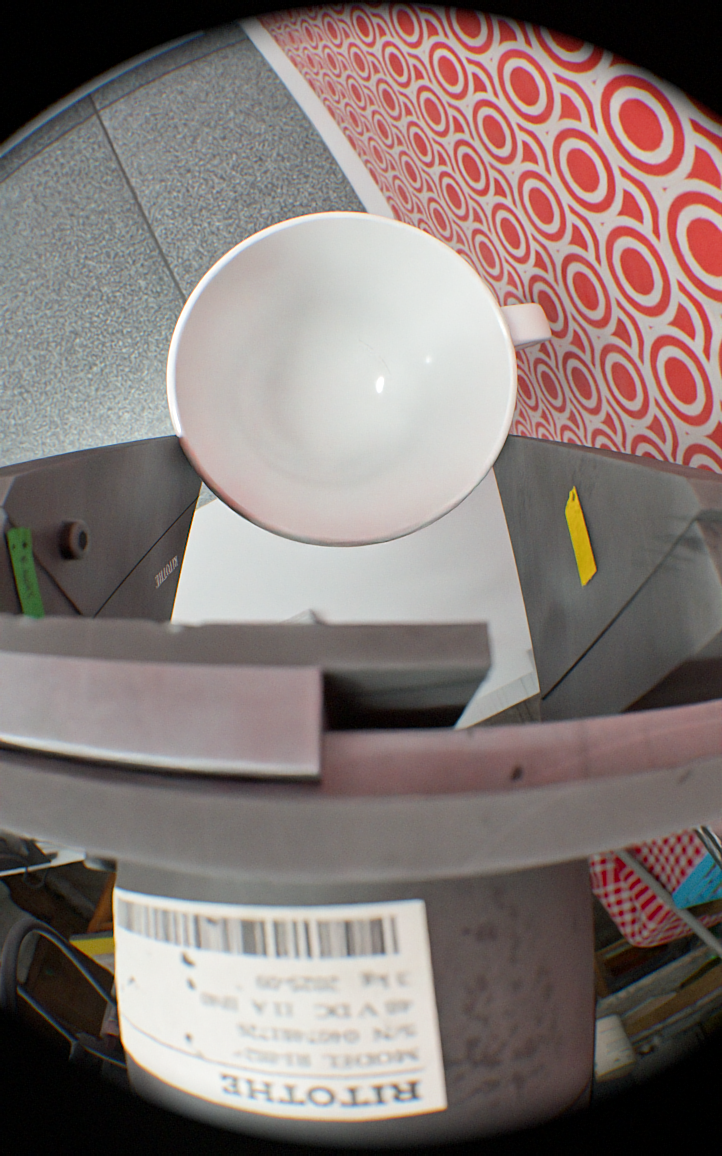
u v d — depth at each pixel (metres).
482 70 0.132
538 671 0.110
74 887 1.734
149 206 0.348
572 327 0.226
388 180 0.333
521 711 1.546
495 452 0.130
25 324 0.369
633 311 0.169
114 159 0.322
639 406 0.206
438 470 0.144
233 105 0.317
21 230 0.332
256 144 0.337
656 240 0.128
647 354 0.177
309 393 0.188
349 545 0.130
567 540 0.095
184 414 0.118
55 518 0.062
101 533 0.077
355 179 0.361
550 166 0.151
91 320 0.379
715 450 0.164
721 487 0.055
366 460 0.190
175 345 0.110
